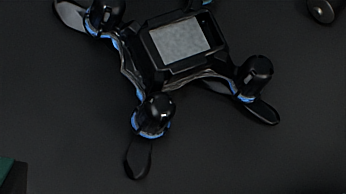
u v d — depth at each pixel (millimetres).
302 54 296
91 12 259
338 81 297
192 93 281
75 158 265
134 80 263
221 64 265
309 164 287
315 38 299
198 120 280
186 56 262
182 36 263
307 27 299
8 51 267
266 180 281
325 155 289
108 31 264
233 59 288
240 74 267
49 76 269
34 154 262
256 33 293
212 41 272
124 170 269
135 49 259
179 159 275
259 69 263
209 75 271
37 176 261
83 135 268
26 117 264
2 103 263
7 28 269
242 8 294
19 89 265
